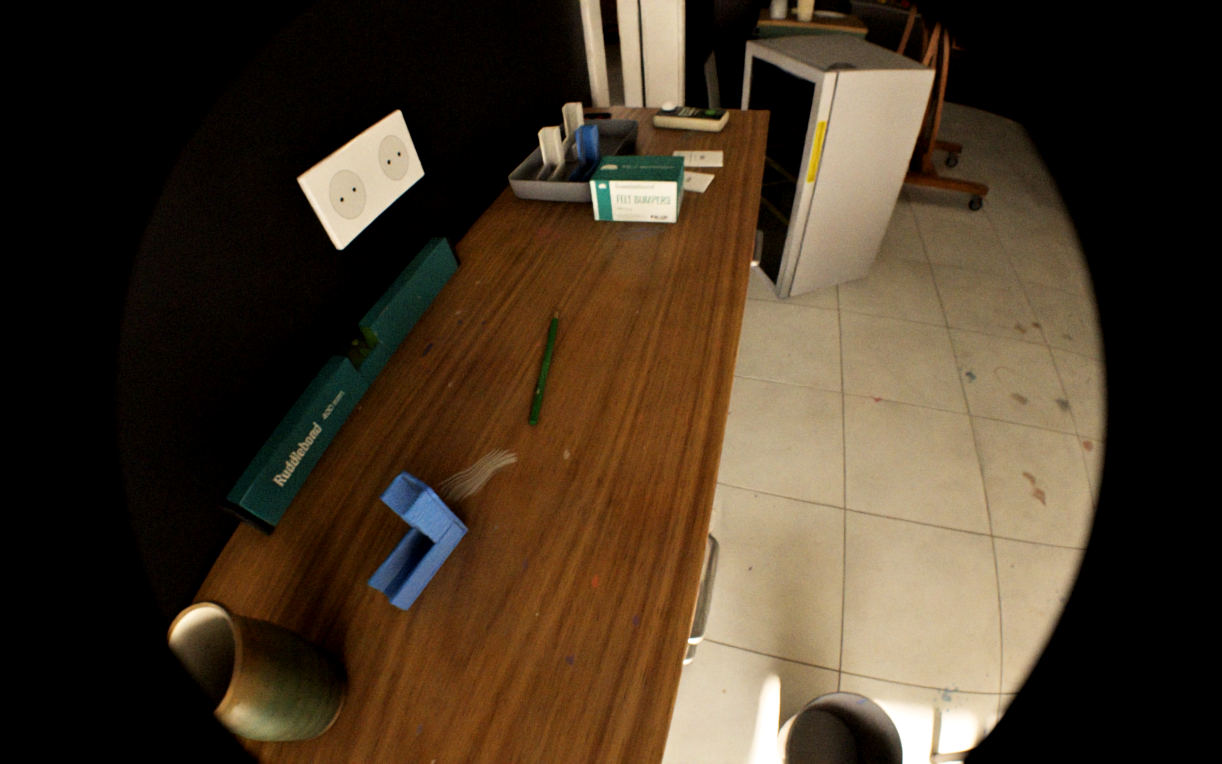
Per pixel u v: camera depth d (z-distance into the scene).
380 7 0.413
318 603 0.323
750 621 1.083
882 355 1.570
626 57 1.920
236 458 0.374
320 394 0.402
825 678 0.978
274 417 0.409
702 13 2.249
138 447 0.282
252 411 0.384
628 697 0.269
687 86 2.150
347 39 0.389
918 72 1.168
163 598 0.305
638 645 0.288
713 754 0.912
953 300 1.713
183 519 0.327
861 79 1.161
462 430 0.416
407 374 0.471
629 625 0.296
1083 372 1.412
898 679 0.950
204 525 0.348
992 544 1.108
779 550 1.185
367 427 0.430
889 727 0.745
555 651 0.290
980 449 1.290
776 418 1.451
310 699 0.238
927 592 1.062
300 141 0.376
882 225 1.622
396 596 0.298
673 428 0.392
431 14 0.487
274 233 0.374
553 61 0.808
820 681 0.976
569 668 0.283
